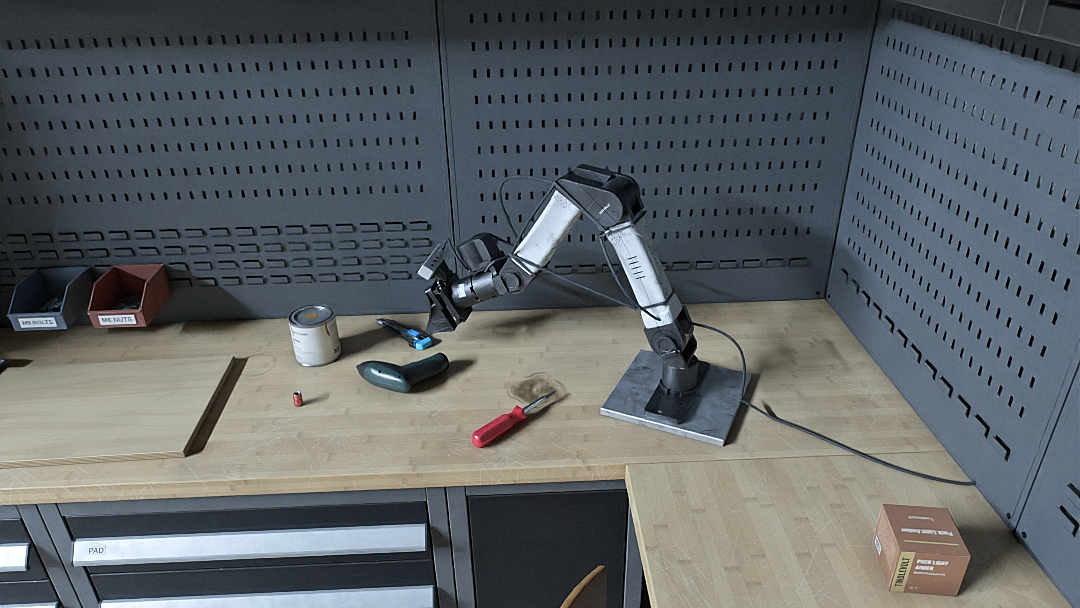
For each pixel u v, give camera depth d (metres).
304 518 1.269
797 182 1.570
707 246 1.631
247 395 1.412
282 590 1.348
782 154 1.539
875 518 1.107
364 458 1.246
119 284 1.601
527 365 1.487
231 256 1.595
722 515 1.117
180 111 1.447
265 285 1.631
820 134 1.523
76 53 1.389
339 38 1.396
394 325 1.619
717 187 1.652
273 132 1.474
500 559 1.334
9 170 1.488
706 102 1.482
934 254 1.251
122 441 1.273
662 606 0.976
